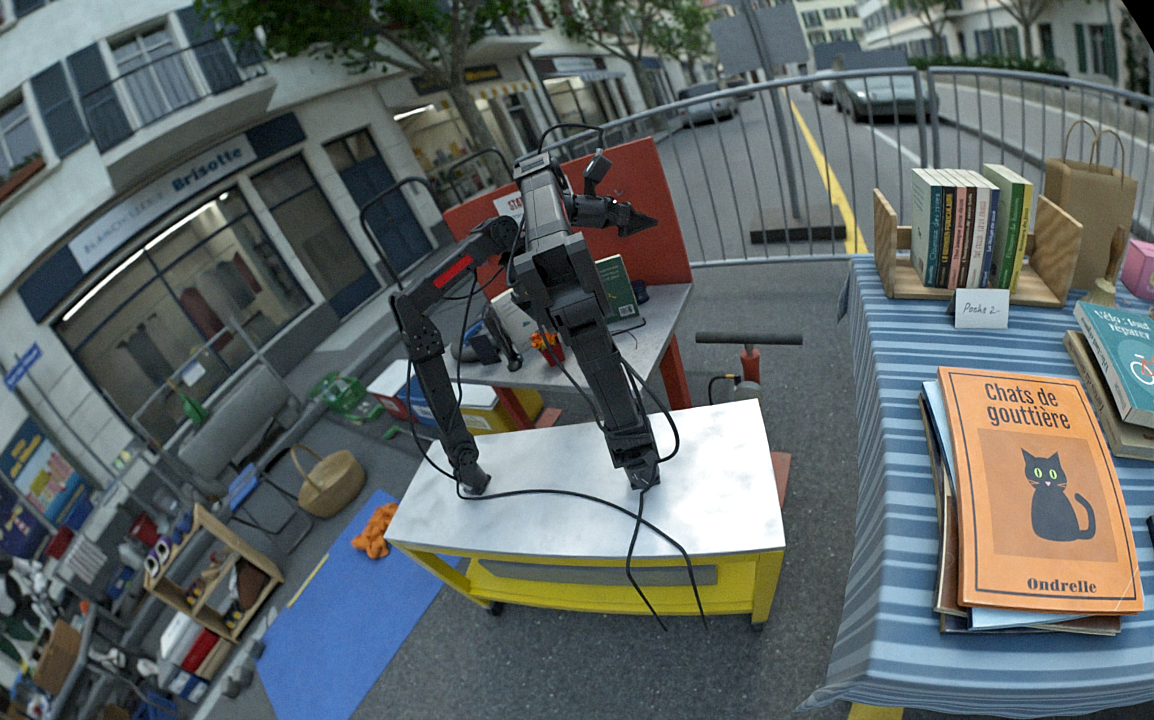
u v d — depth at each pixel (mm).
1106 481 99
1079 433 143
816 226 2021
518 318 1022
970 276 361
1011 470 183
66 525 1242
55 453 2004
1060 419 167
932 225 365
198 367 2476
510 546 663
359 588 1385
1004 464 192
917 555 224
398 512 857
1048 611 95
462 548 702
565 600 867
